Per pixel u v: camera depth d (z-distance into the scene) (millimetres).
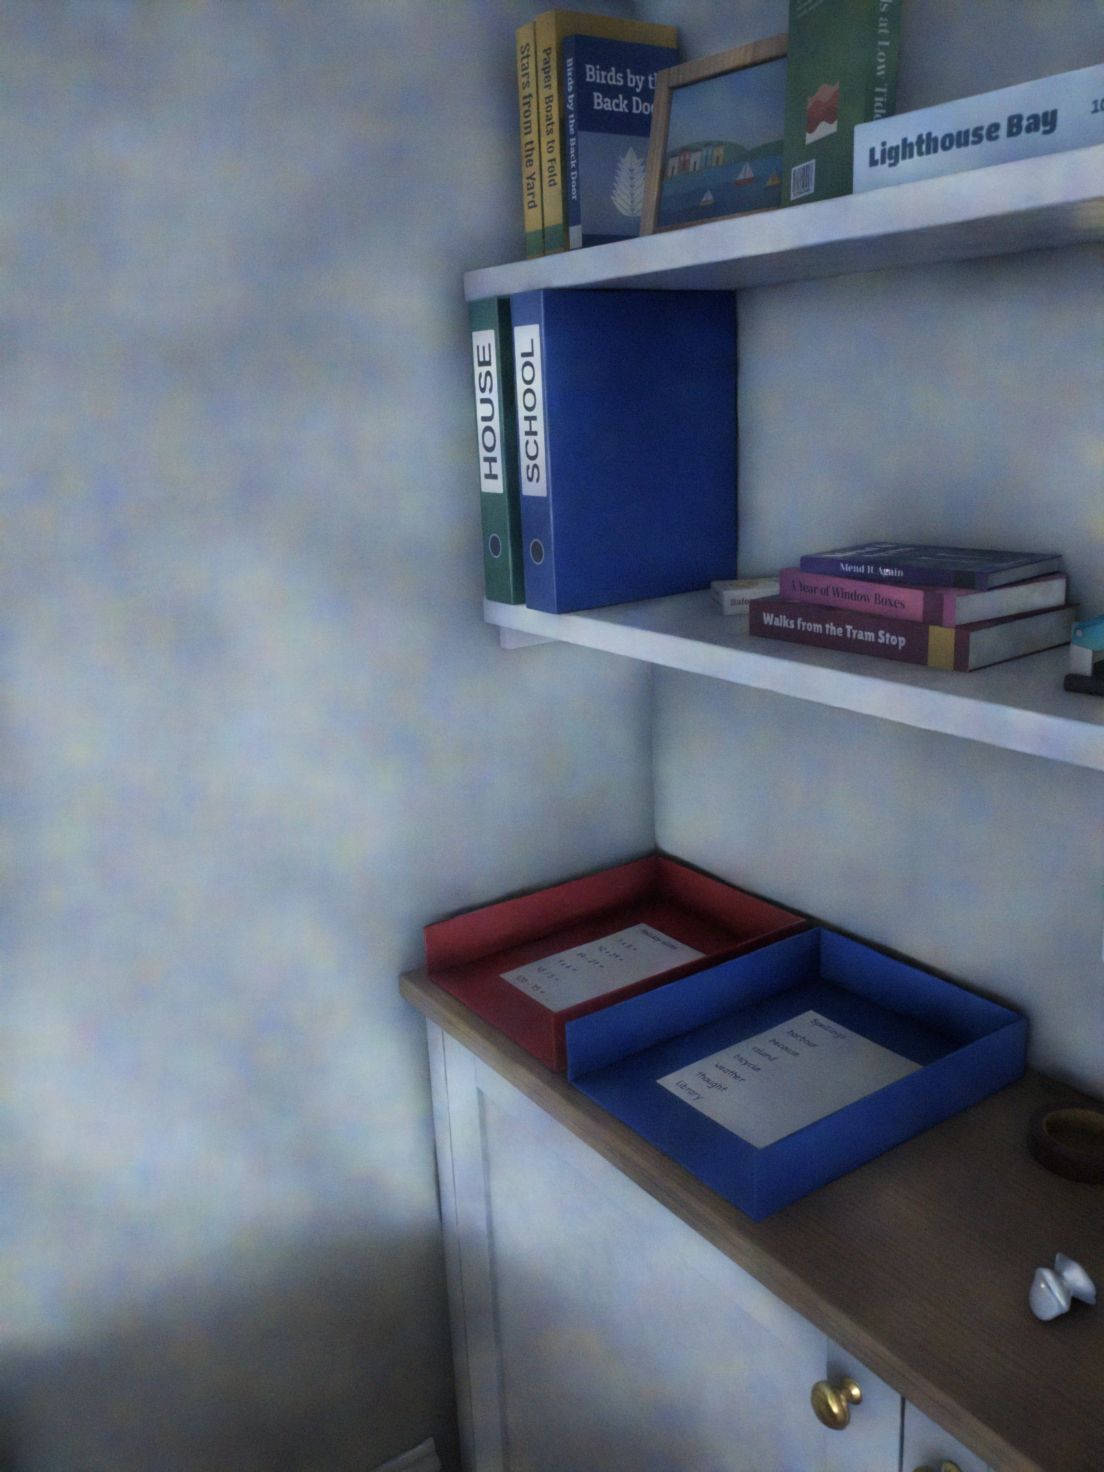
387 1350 1516
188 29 1090
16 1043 1182
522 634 1394
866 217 847
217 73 1110
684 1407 1142
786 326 1244
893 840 1255
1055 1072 1143
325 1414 1481
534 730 1454
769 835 1411
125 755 1186
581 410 1204
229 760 1247
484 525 1314
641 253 1045
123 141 1078
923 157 827
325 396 1228
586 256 1107
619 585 1274
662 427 1266
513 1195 1357
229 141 1128
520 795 1462
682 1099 1131
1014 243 940
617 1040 1197
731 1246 964
